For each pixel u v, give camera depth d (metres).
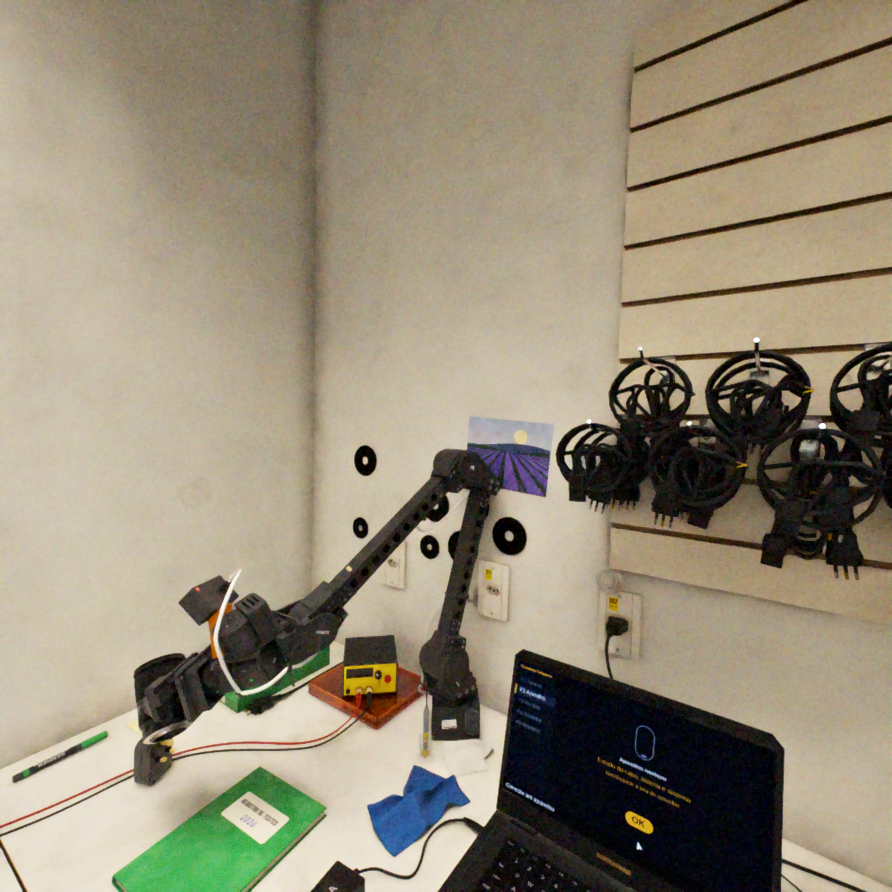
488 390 1.017
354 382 1.256
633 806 0.642
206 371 1.094
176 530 1.057
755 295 0.721
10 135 0.810
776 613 0.731
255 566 1.224
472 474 0.910
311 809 0.740
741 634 0.758
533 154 0.944
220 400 1.125
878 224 0.642
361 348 1.237
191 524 1.083
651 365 0.685
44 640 0.878
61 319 0.873
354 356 1.253
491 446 1.014
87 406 0.911
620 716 0.672
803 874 0.678
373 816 0.739
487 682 1.037
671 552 0.797
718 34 0.755
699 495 0.621
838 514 0.537
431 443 1.110
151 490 1.011
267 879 0.645
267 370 1.224
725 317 0.744
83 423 0.907
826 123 0.671
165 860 0.655
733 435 0.618
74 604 0.911
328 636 0.710
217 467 1.127
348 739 0.920
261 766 0.847
